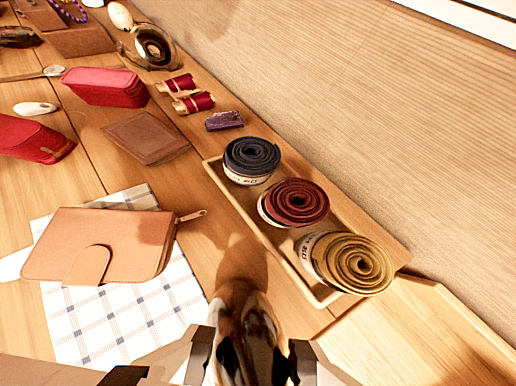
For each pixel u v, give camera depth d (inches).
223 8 8.02
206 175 8.67
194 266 6.74
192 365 2.68
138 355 5.42
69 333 5.52
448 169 4.90
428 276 8.10
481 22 3.10
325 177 9.13
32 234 6.87
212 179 8.59
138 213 6.54
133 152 8.28
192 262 6.81
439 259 7.02
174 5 11.36
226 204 8.03
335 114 6.73
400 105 4.87
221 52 10.37
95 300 5.98
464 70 3.61
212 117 9.59
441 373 7.20
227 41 9.27
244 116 10.84
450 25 3.41
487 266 5.68
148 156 8.22
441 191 5.40
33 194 7.62
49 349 5.39
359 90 5.49
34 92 10.52
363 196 8.28
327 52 5.56
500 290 5.83
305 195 5.71
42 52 12.44
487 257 5.51
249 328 3.33
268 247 6.47
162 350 2.52
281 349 3.16
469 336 7.24
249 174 6.46
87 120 9.79
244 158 6.29
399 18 3.89
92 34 11.67
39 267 5.53
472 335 7.06
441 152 4.79
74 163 8.47
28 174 8.03
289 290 6.59
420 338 7.71
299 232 7.43
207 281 6.54
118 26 14.12
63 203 7.52
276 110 9.56
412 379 7.05
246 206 7.82
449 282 7.34
